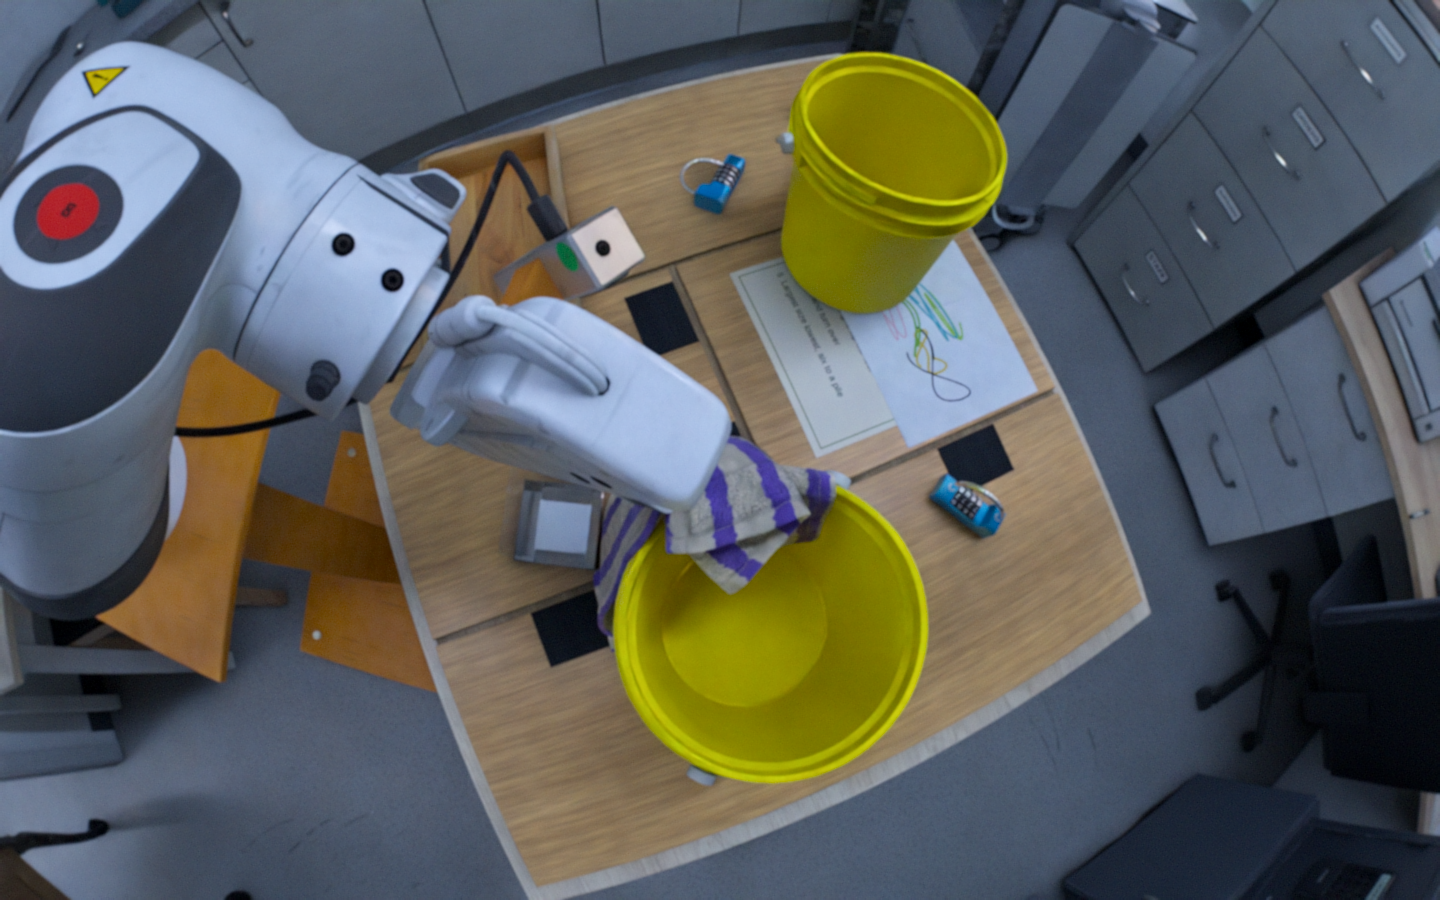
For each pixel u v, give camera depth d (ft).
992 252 4.875
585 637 1.685
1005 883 3.632
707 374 1.872
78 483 0.324
